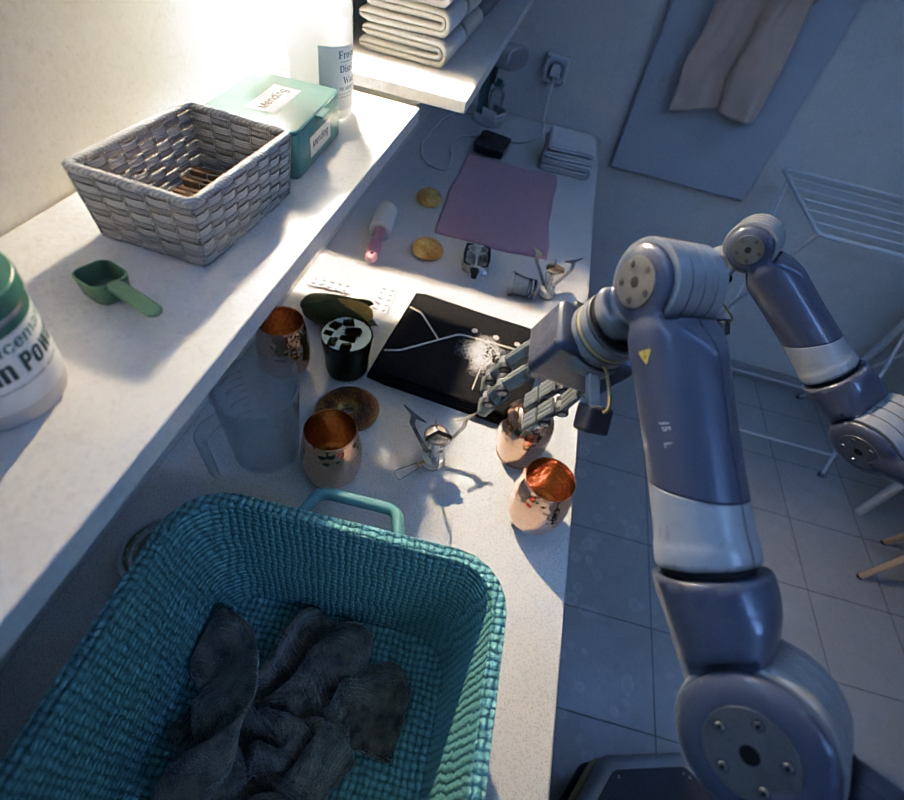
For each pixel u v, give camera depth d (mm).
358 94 801
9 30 419
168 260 469
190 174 554
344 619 657
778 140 1804
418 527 766
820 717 297
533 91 1886
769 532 1978
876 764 1498
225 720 523
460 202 1422
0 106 428
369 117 750
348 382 930
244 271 476
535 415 590
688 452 348
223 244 484
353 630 620
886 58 1614
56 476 318
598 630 1619
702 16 1610
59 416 346
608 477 2024
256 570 615
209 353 404
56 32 458
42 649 589
